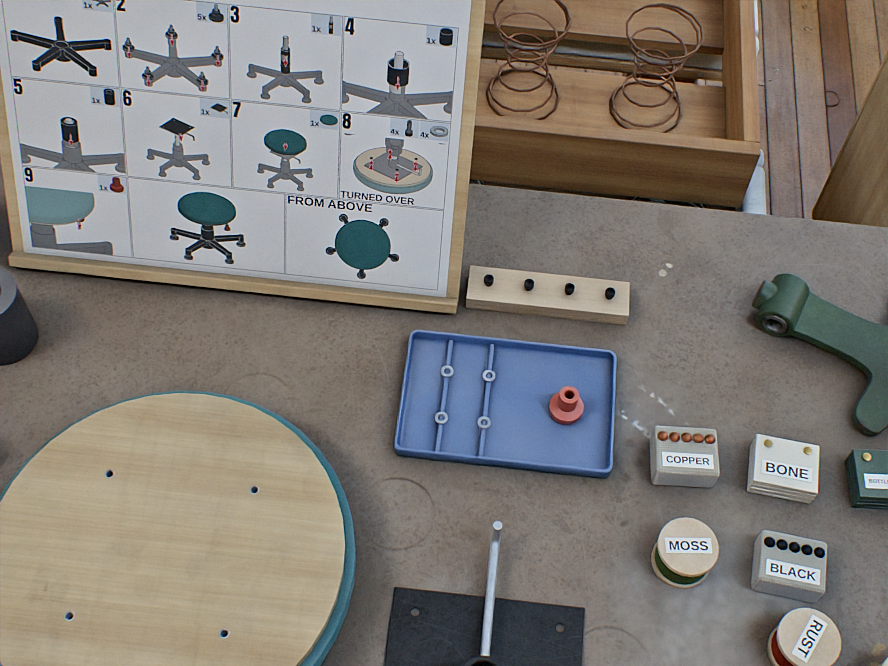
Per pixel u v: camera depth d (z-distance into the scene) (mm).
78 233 1166
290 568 975
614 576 1046
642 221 1255
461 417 1119
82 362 1137
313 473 1021
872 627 1031
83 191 1142
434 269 1159
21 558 970
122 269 1171
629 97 1753
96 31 1057
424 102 1070
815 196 2209
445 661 997
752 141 1592
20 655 929
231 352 1150
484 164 1652
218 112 1089
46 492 1001
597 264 1223
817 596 1023
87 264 1172
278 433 1039
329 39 1046
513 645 1007
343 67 1058
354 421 1116
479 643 1007
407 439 1105
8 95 1095
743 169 1607
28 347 1133
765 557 1029
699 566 1016
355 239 1148
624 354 1167
